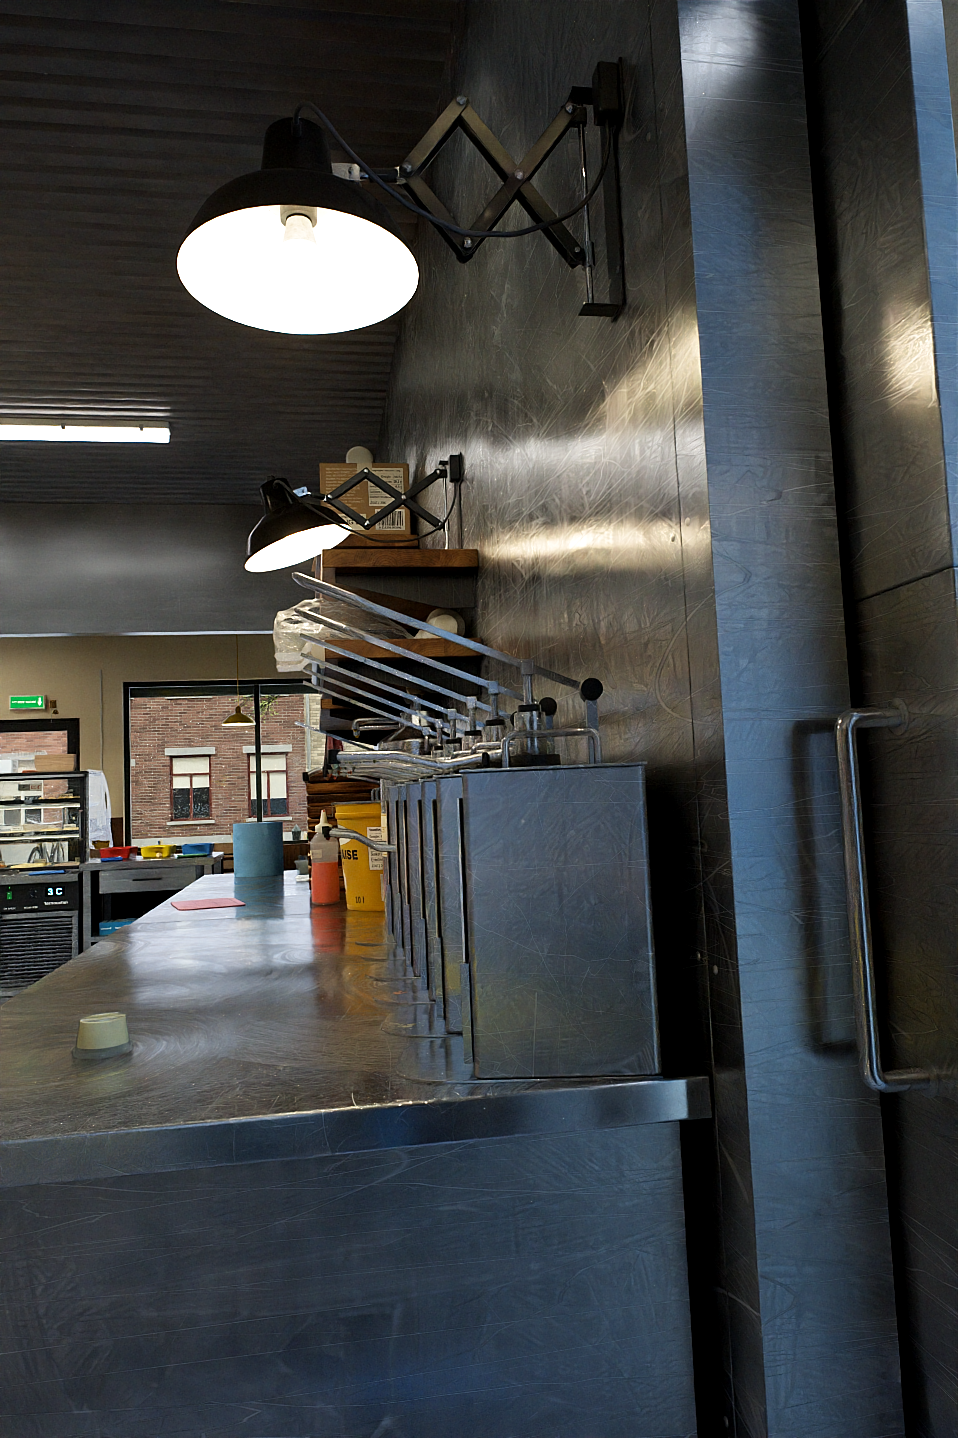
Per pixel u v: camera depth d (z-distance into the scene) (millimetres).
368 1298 849
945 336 770
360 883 2367
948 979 770
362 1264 851
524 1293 870
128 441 4443
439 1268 861
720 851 872
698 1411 960
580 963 906
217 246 1082
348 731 3960
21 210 2835
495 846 920
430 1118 857
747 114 914
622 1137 897
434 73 2365
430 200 1073
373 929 2017
